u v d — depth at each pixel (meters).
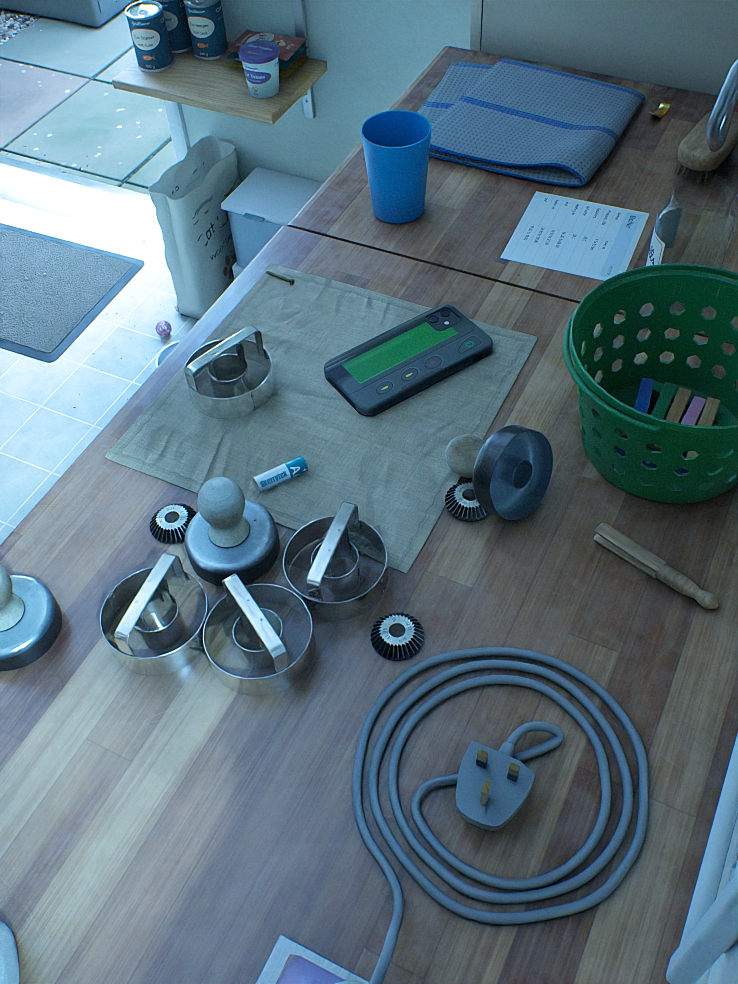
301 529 0.772
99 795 0.668
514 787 0.632
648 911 0.602
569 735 0.679
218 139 2.254
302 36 1.935
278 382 0.917
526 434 0.800
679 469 0.810
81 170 2.835
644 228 1.043
